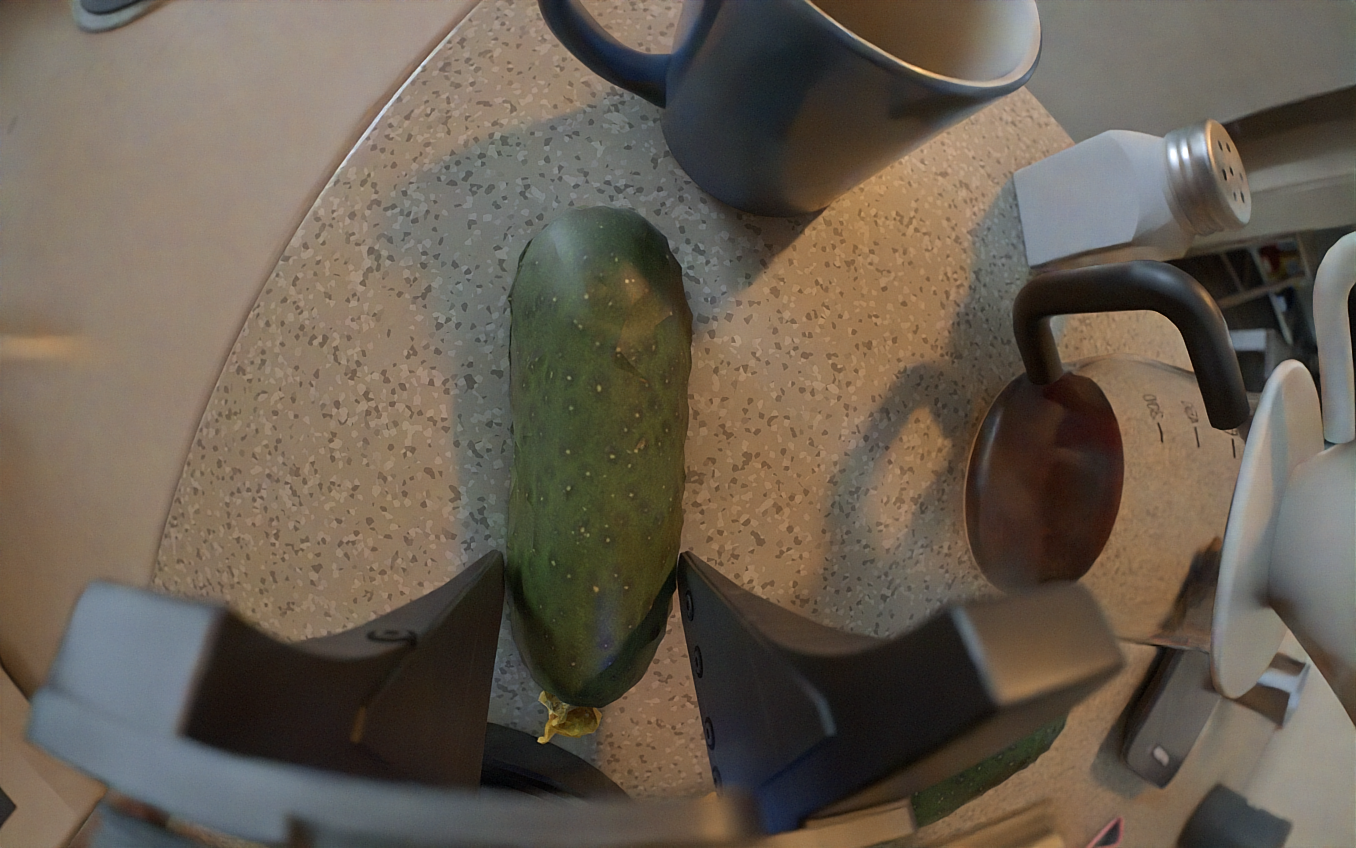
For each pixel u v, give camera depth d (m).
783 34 0.080
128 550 0.139
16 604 0.119
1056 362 0.156
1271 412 0.080
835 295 0.177
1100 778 0.248
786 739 0.071
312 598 0.152
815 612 0.187
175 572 0.139
